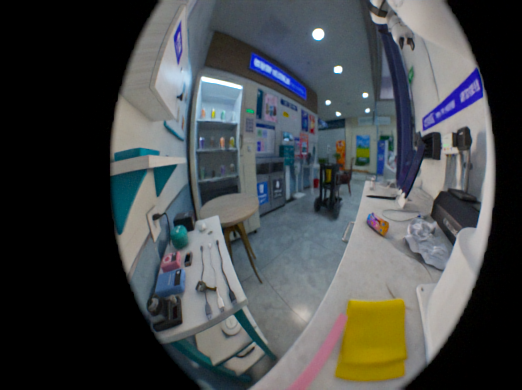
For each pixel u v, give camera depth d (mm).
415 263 78
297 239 1425
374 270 105
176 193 355
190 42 239
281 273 899
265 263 992
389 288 72
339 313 63
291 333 398
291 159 2727
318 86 3527
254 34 1359
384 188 458
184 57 138
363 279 99
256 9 872
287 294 694
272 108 2405
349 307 71
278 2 847
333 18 1117
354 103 5048
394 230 167
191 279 121
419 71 259
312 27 1368
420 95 319
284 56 2139
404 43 114
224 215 562
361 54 1776
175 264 108
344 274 114
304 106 3457
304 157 3420
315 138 4192
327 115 7384
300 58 2240
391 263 103
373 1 92
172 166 208
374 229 192
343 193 3251
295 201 2759
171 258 108
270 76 2148
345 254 148
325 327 58
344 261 135
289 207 2421
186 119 581
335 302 81
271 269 930
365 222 224
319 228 1665
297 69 2665
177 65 110
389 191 407
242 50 1481
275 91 2422
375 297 71
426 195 258
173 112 162
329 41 1659
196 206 737
